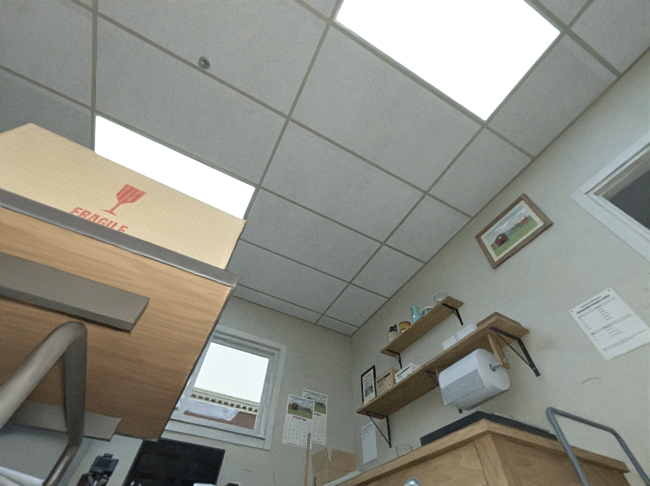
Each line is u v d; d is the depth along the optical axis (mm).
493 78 1841
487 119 1991
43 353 319
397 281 3010
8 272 357
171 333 471
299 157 2214
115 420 687
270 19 1701
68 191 421
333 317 3410
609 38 1712
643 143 1553
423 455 1116
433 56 1778
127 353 513
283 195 2421
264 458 2329
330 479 1824
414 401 2284
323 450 1956
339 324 3494
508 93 1889
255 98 1962
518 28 1683
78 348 386
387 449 2341
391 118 2019
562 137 2030
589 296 1505
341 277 3000
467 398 1648
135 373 557
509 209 2167
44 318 456
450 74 1834
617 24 1672
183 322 452
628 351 1291
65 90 1975
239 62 1840
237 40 1769
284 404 2689
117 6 1688
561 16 1656
